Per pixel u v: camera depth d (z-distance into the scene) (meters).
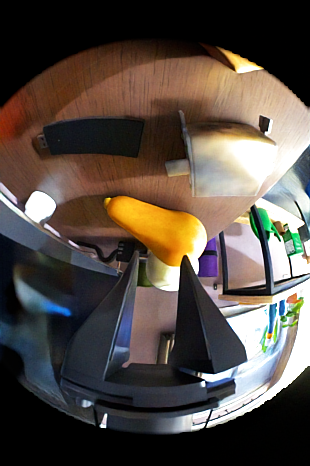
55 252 0.091
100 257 0.292
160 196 0.118
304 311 0.437
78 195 0.119
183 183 0.098
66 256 0.110
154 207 0.114
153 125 0.052
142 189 0.110
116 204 0.105
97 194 0.119
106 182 0.102
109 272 0.274
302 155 0.201
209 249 0.537
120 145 0.059
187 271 0.071
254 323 0.565
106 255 0.461
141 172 0.091
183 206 0.130
